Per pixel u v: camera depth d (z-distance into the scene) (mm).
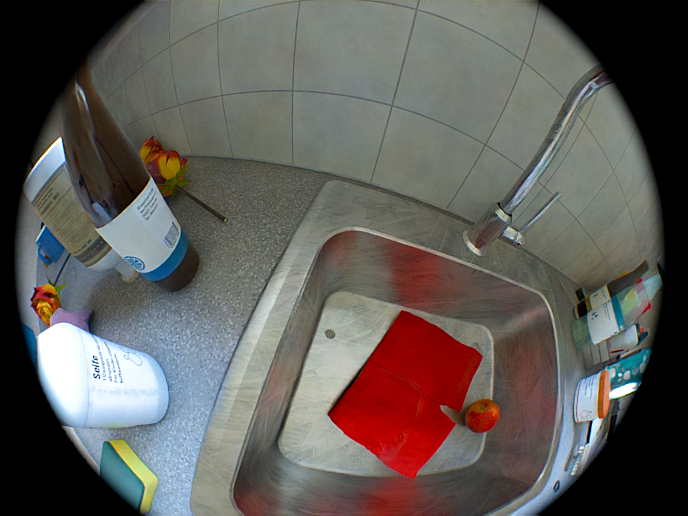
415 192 293
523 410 154
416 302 338
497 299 267
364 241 252
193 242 192
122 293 130
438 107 173
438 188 272
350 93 192
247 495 62
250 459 95
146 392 66
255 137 276
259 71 174
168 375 104
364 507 84
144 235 92
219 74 172
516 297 247
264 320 154
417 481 139
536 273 246
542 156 107
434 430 214
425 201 297
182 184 226
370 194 283
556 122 71
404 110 193
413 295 322
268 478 108
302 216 239
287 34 124
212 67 158
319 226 229
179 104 213
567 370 125
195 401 99
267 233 215
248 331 145
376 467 176
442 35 90
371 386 245
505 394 218
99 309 104
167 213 116
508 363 254
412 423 222
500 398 223
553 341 168
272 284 175
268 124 252
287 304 167
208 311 151
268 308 161
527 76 75
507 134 156
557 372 129
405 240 235
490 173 214
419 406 233
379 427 207
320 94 200
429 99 169
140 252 94
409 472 162
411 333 328
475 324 351
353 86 182
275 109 228
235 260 188
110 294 122
